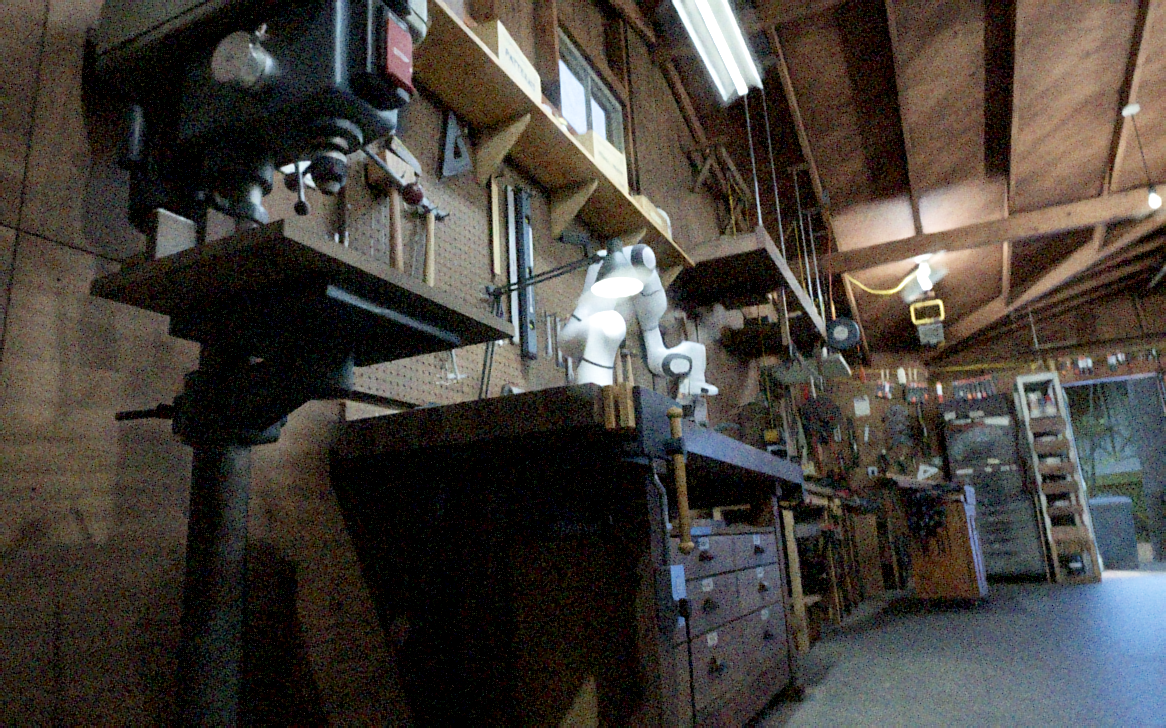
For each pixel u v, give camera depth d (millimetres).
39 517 1087
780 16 4184
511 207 2486
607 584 1754
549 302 2675
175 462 1294
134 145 1164
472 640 1779
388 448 1535
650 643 1592
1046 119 5070
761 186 5822
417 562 1811
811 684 2989
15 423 1077
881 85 4880
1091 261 6200
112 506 1184
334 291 863
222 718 968
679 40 4414
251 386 1024
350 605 1613
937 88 4879
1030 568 7228
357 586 1640
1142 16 4248
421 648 1800
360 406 1649
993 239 5770
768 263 3841
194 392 1038
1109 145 5255
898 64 4560
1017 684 2762
